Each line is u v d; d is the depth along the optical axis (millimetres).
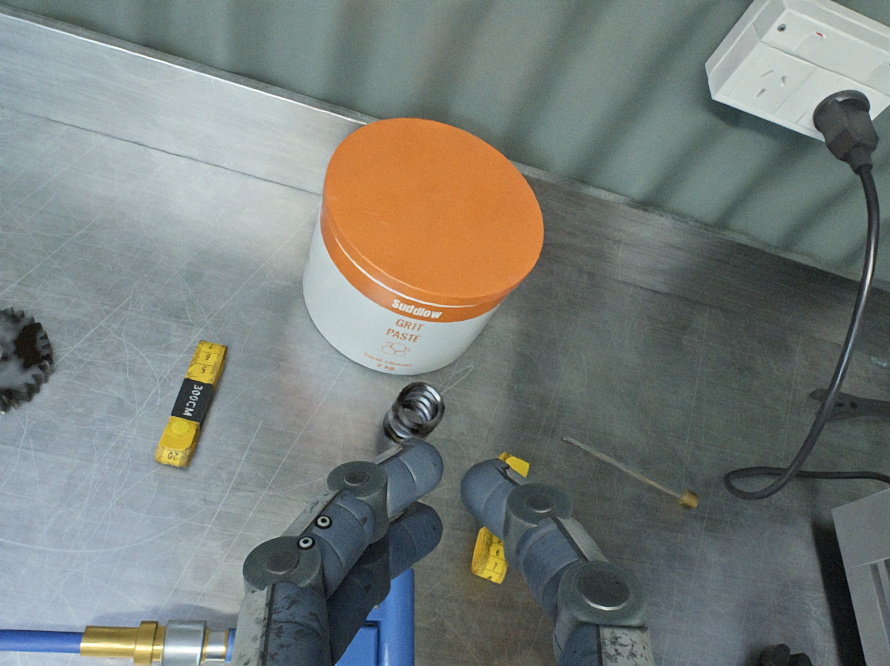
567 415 585
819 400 697
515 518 149
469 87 543
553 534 143
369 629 424
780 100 462
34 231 513
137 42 518
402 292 448
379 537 149
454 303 456
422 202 483
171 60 516
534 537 145
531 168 586
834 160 564
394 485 149
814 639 548
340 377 534
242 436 484
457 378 568
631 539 542
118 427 459
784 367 707
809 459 650
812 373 717
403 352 518
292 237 589
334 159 477
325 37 500
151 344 497
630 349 649
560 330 633
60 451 439
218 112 550
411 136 516
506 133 567
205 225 566
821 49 427
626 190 610
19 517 411
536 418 573
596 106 533
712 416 638
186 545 435
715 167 588
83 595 401
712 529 572
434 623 459
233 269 553
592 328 647
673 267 668
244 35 509
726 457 618
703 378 660
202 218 569
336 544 131
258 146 578
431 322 480
